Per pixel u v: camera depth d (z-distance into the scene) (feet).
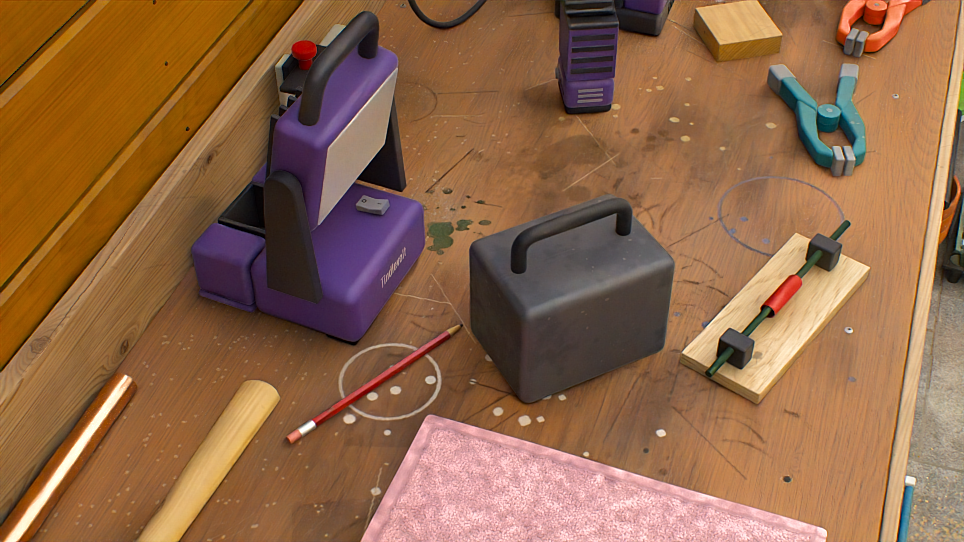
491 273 3.196
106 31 3.143
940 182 3.928
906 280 3.622
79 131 3.128
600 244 3.250
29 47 2.871
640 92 4.269
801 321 3.458
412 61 4.410
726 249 3.721
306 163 3.060
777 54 4.416
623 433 3.241
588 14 3.967
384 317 3.541
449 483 3.116
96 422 3.202
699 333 3.485
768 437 3.227
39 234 3.064
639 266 3.191
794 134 4.099
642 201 3.876
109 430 3.266
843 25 4.432
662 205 3.862
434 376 3.384
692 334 3.482
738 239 3.751
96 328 3.265
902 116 4.160
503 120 4.168
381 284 3.449
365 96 3.155
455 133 4.122
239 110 3.754
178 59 3.500
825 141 4.072
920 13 4.587
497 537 3.004
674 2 4.656
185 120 3.614
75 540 3.030
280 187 3.076
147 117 3.414
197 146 3.611
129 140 3.402
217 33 3.676
